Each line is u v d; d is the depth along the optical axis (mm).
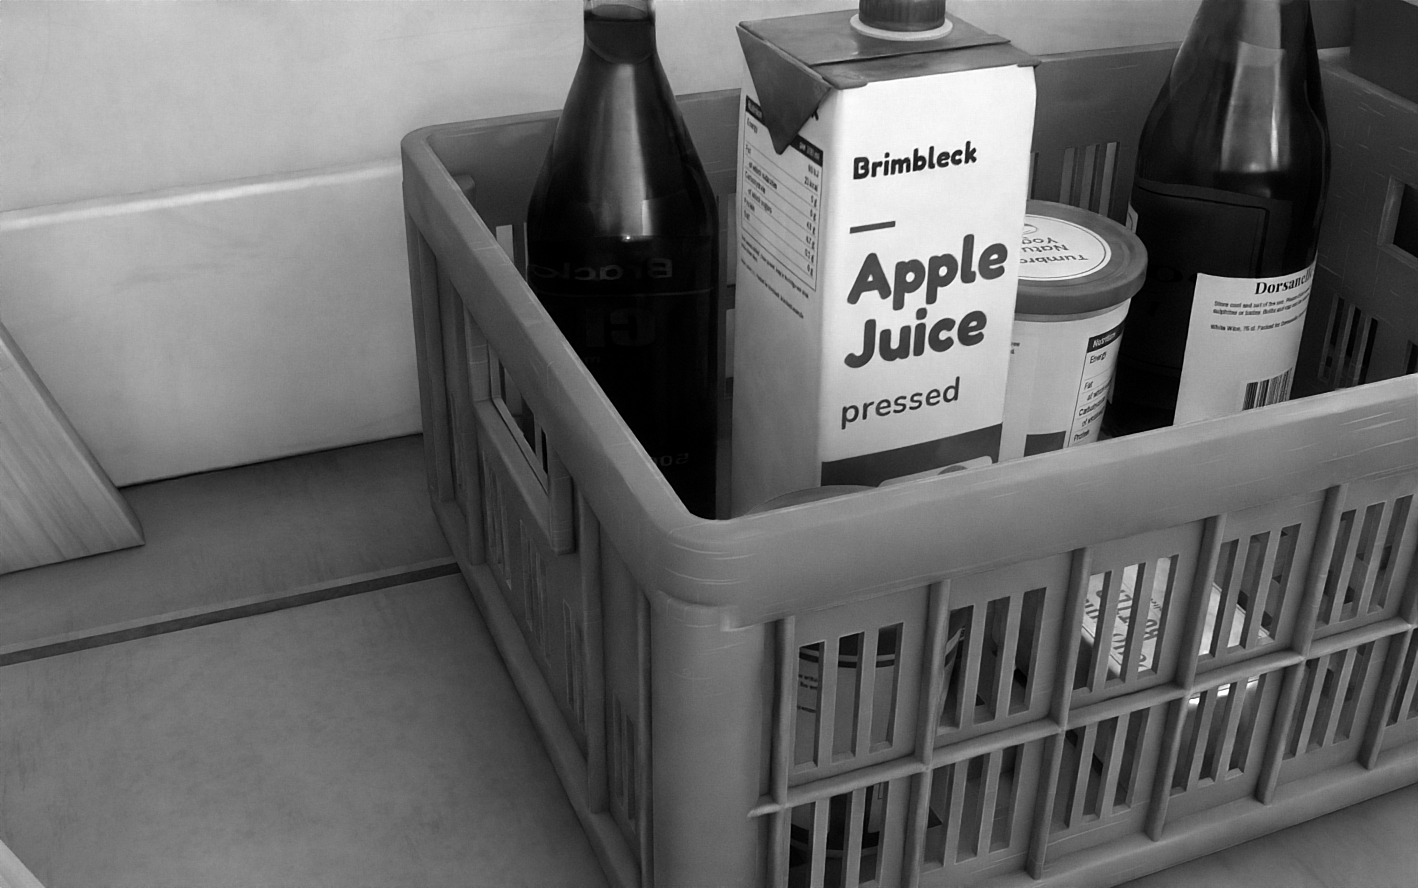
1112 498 424
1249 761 513
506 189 638
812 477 538
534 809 551
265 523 697
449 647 626
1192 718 521
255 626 636
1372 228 693
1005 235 517
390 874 524
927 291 514
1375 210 690
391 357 736
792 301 524
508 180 636
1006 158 503
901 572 408
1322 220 722
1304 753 523
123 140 662
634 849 496
